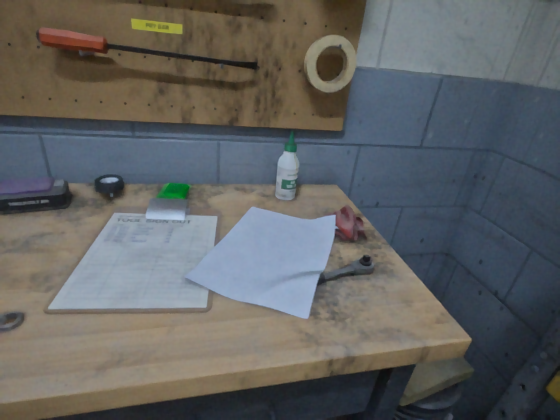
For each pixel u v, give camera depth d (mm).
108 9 638
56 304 451
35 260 532
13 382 355
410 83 870
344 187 983
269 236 666
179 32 681
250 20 699
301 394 512
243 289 520
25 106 685
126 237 607
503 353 1000
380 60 823
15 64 647
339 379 516
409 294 553
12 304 448
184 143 816
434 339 471
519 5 834
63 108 702
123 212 686
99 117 726
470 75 897
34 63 653
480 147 1022
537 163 892
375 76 840
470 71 891
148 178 838
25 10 611
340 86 758
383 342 456
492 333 1037
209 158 848
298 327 464
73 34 607
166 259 562
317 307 503
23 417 353
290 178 794
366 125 901
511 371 975
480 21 831
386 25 786
